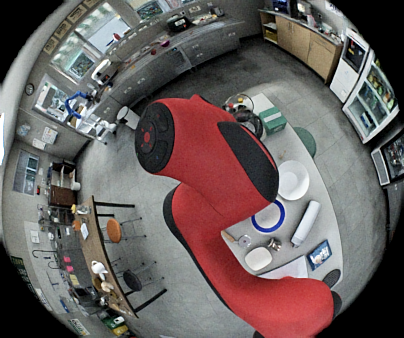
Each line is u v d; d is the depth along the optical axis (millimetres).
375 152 574
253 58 1849
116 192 2109
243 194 117
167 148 106
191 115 115
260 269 537
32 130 1477
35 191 1618
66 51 890
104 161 2494
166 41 1342
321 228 466
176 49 1657
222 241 187
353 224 688
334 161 1040
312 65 1212
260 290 105
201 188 124
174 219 175
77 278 1296
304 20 681
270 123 655
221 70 2003
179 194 175
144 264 1564
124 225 1869
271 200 121
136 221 1801
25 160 1451
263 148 154
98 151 2723
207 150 114
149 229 1690
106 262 922
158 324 1088
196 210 150
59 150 2646
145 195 1854
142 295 1401
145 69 1762
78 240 2031
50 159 2456
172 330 976
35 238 1001
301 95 1384
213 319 951
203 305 1099
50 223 1672
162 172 118
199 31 1300
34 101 1072
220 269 142
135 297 1421
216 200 128
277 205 578
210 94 1922
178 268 1394
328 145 1113
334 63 773
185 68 2073
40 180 1900
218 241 183
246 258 566
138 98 2309
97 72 1388
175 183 1730
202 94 1977
